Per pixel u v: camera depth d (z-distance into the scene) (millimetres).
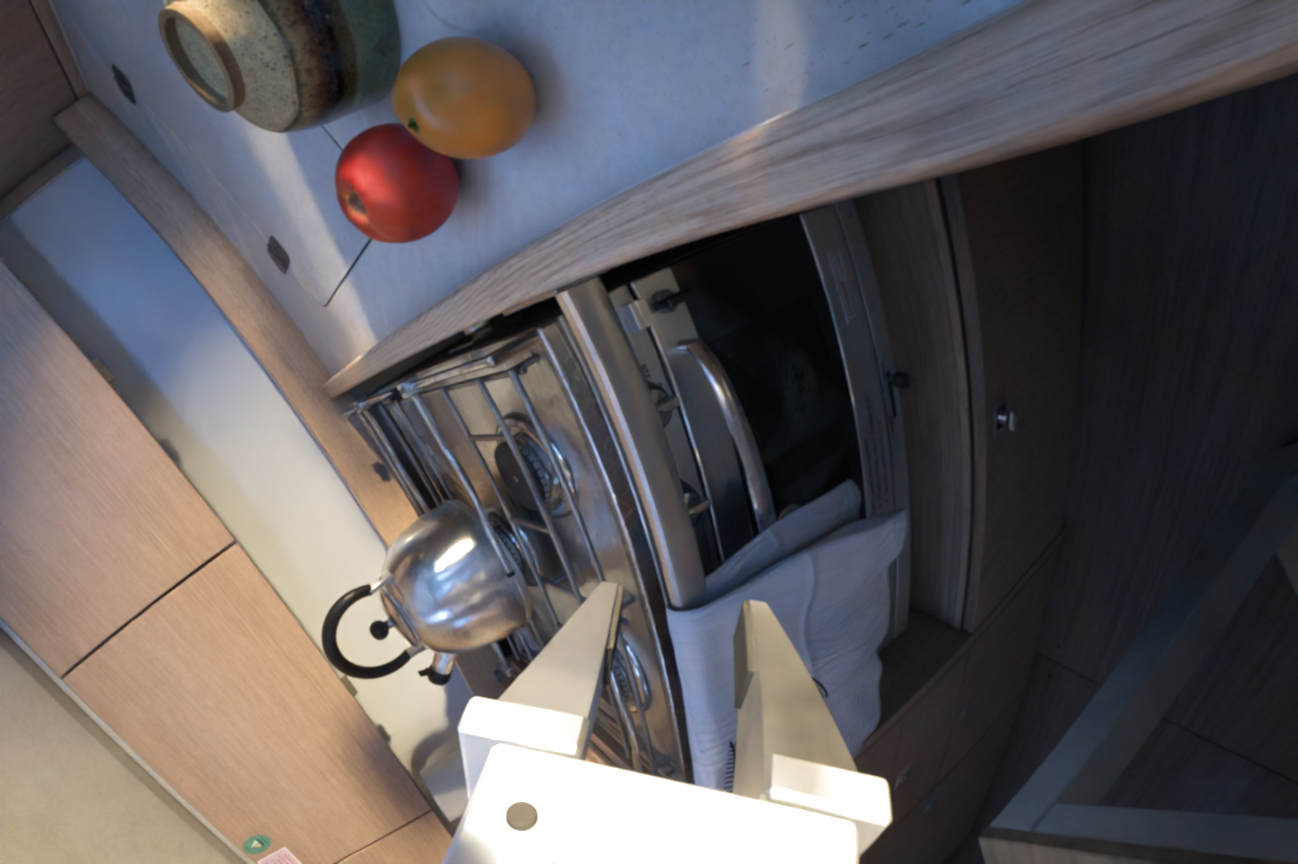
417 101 96
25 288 474
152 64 232
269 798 911
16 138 388
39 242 551
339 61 109
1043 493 220
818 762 79
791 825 67
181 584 704
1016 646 342
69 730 785
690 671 308
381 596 617
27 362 525
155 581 698
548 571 547
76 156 474
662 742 503
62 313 620
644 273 232
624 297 232
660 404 250
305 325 551
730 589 290
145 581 697
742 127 52
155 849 843
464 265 220
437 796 886
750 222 68
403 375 537
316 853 991
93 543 661
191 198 479
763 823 70
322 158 226
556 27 61
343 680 838
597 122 85
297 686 801
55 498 623
